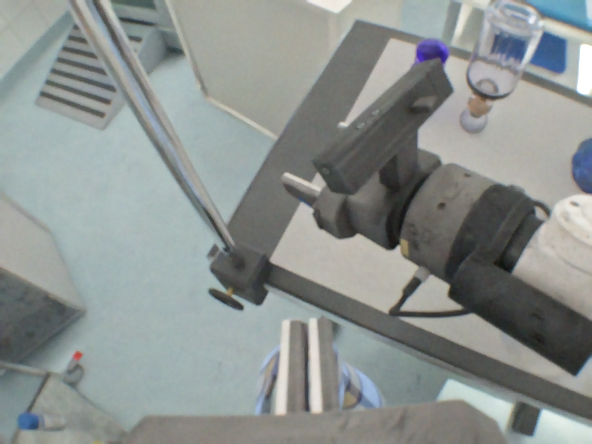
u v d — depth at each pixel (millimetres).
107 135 1802
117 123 1828
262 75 1372
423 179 312
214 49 1440
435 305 559
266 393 280
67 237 1587
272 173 676
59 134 1843
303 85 1261
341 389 284
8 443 582
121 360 1353
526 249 247
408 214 292
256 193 663
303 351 150
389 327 553
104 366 1348
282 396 127
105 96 1831
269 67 1304
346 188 258
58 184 1710
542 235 242
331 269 596
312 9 941
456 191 275
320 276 593
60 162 1765
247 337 1357
